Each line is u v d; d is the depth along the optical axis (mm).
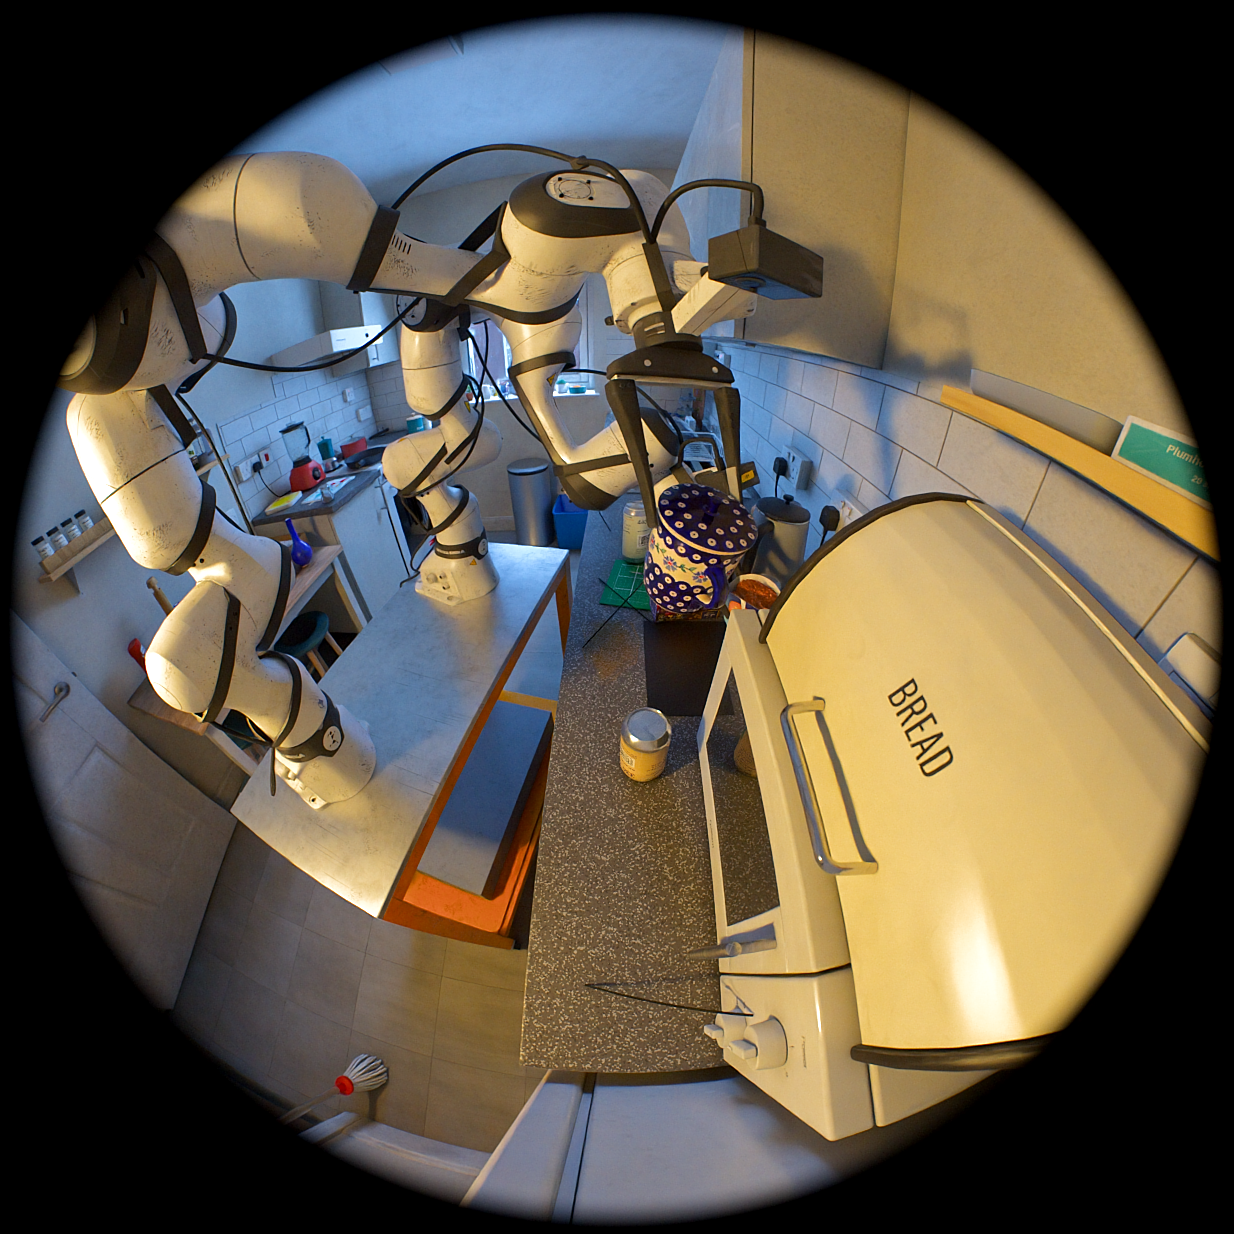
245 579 311
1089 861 63
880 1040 94
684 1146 108
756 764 310
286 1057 461
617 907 397
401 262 228
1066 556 242
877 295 456
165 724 861
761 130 278
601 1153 103
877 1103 76
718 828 420
